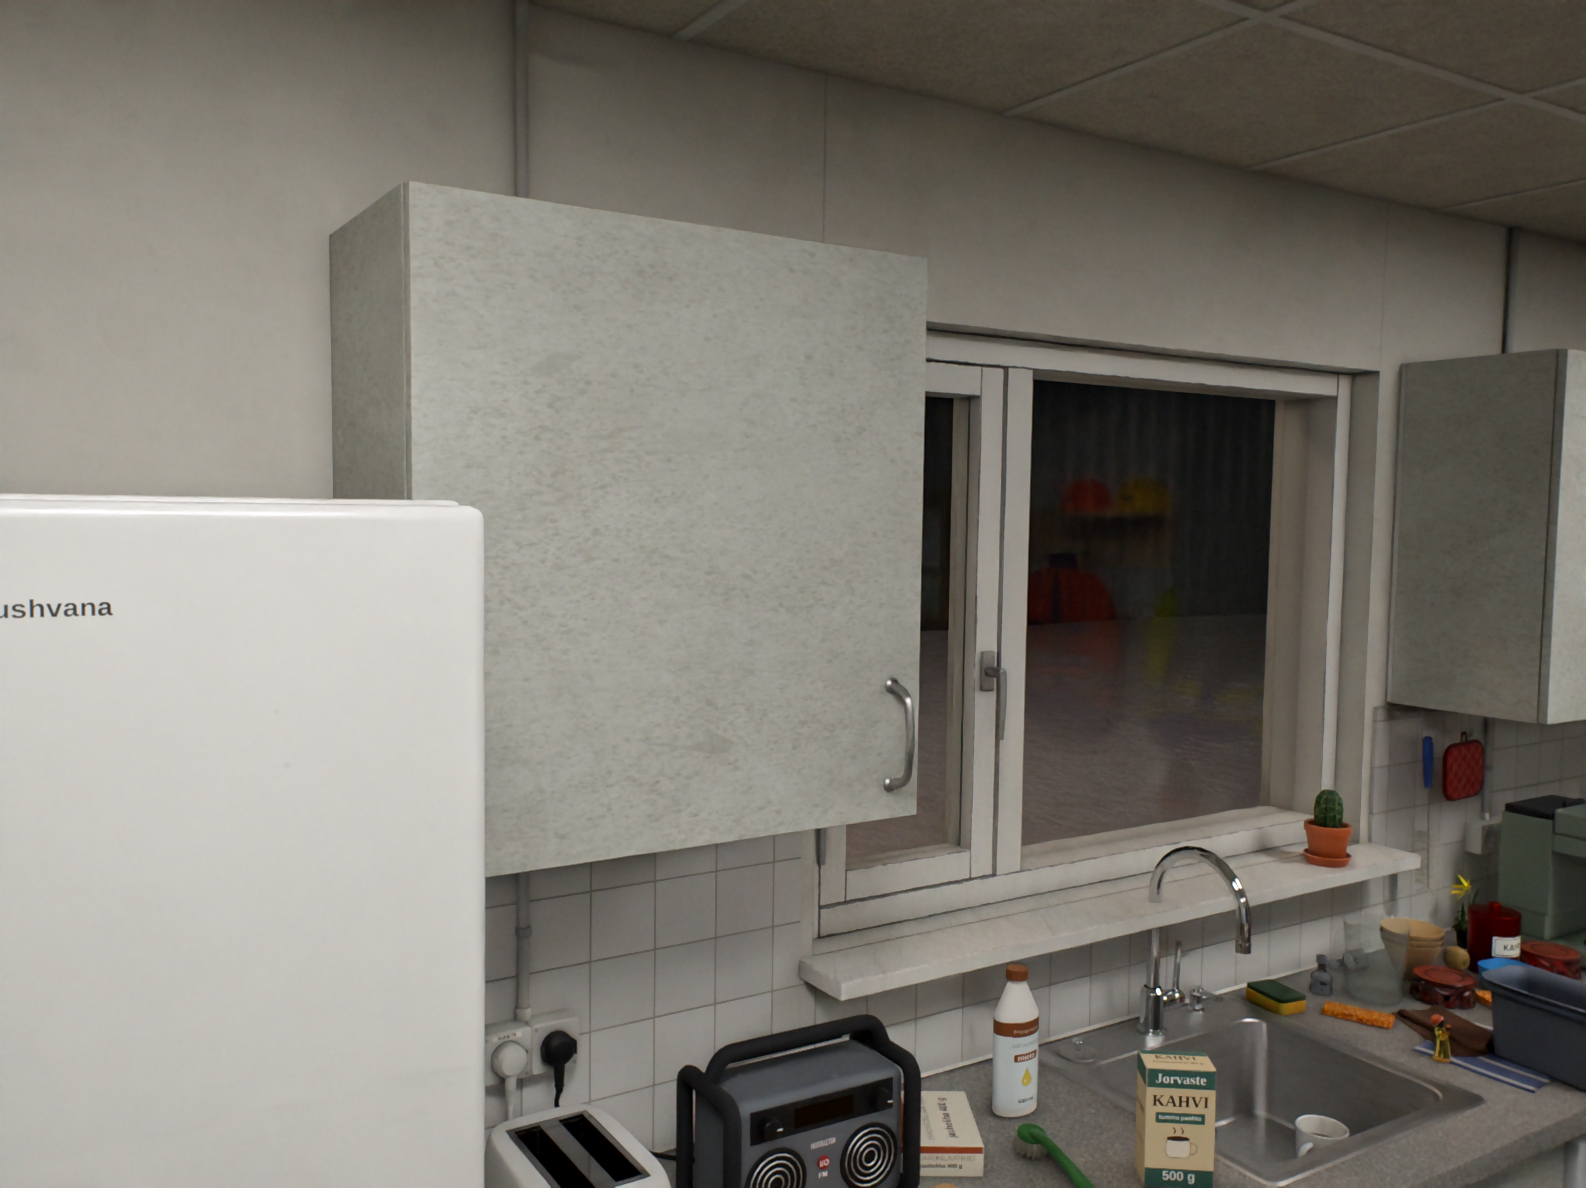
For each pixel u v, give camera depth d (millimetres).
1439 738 2872
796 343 1530
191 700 881
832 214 1940
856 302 1573
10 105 1379
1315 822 2588
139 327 1455
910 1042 2113
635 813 1456
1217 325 2412
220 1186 912
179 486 1487
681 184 1803
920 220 2029
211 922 897
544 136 1692
